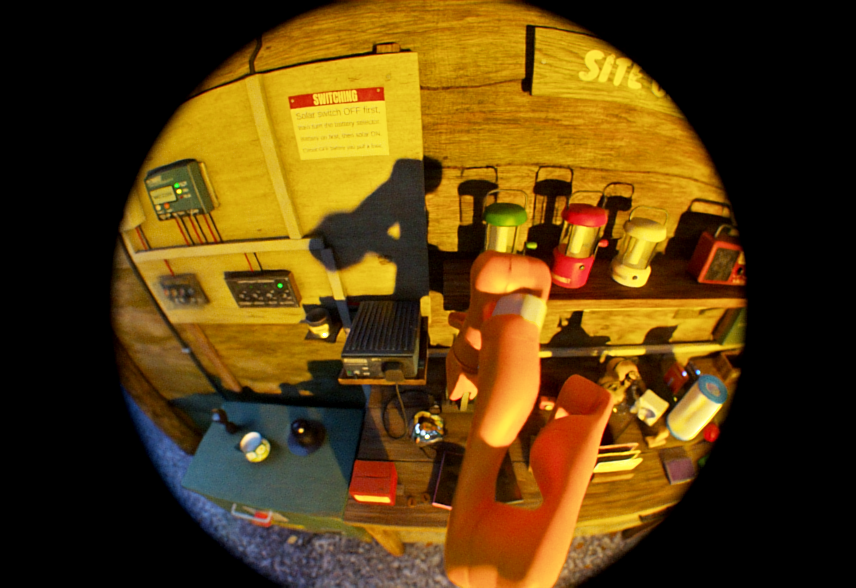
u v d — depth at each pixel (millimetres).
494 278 339
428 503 681
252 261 750
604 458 677
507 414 283
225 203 645
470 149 601
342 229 685
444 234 729
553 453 344
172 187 567
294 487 887
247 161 583
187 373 1205
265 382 1196
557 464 322
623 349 927
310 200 641
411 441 764
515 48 474
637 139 559
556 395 920
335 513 824
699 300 575
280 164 575
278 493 869
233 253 735
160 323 996
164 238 706
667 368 968
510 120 563
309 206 650
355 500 690
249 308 859
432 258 783
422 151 570
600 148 580
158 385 1294
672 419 767
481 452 282
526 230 713
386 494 622
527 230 713
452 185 659
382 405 922
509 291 345
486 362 311
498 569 206
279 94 500
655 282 633
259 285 757
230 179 608
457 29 461
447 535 253
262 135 531
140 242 713
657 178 614
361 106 517
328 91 499
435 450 795
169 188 567
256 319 888
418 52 488
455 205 685
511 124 567
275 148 552
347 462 960
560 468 313
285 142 560
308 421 1087
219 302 849
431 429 751
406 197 631
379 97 507
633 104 488
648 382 928
